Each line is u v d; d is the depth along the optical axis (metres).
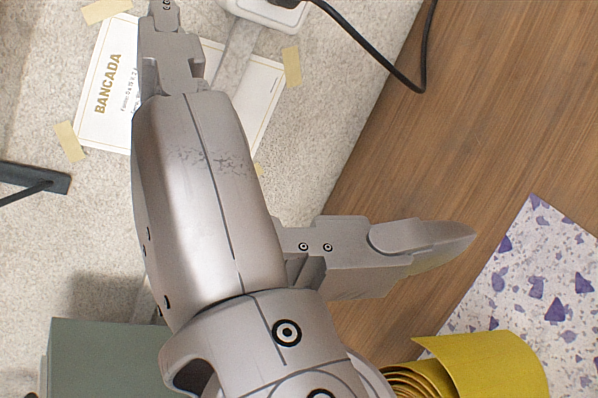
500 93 0.406
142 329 0.454
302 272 0.159
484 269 0.375
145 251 0.157
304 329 0.112
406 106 0.515
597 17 0.330
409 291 0.444
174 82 0.162
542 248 0.332
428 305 0.418
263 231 0.135
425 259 0.173
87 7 0.386
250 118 0.506
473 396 0.245
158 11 0.201
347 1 0.495
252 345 0.106
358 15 0.508
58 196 0.455
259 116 0.509
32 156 0.425
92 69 0.412
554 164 0.342
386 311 0.463
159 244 0.130
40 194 0.445
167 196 0.129
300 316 0.115
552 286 0.315
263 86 0.495
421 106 0.494
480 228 0.391
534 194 0.351
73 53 0.402
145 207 0.140
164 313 0.141
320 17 0.490
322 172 0.587
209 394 0.101
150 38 0.182
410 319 0.432
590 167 0.313
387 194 0.509
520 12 0.402
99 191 0.473
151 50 0.175
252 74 0.484
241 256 0.128
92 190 0.469
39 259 0.476
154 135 0.140
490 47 0.427
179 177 0.131
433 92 0.483
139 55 0.185
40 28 0.378
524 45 0.392
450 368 0.257
